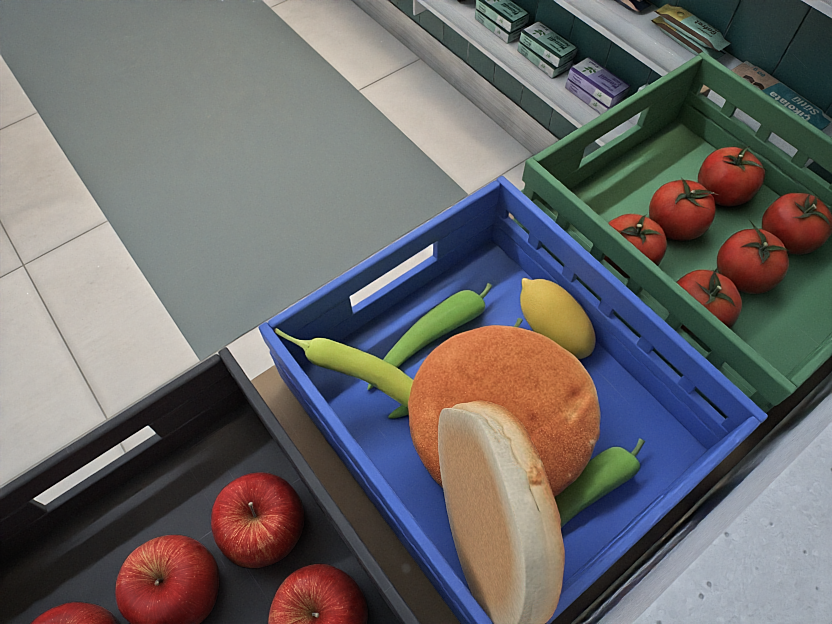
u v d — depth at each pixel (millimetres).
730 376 567
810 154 675
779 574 365
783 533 377
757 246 636
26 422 1196
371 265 573
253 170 1515
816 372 638
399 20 1700
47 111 1619
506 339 543
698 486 580
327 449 598
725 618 354
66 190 1487
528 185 655
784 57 913
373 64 1711
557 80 1239
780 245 638
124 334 1292
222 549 490
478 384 530
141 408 503
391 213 1449
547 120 1432
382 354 631
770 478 410
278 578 526
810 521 380
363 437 587
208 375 529
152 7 1838
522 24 1277
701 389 538
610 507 555
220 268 1372
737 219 717
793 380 515
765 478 427
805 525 379
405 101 1638
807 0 736
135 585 465
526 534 360
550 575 365
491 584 422
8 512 484
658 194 682
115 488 563
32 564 530
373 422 595
